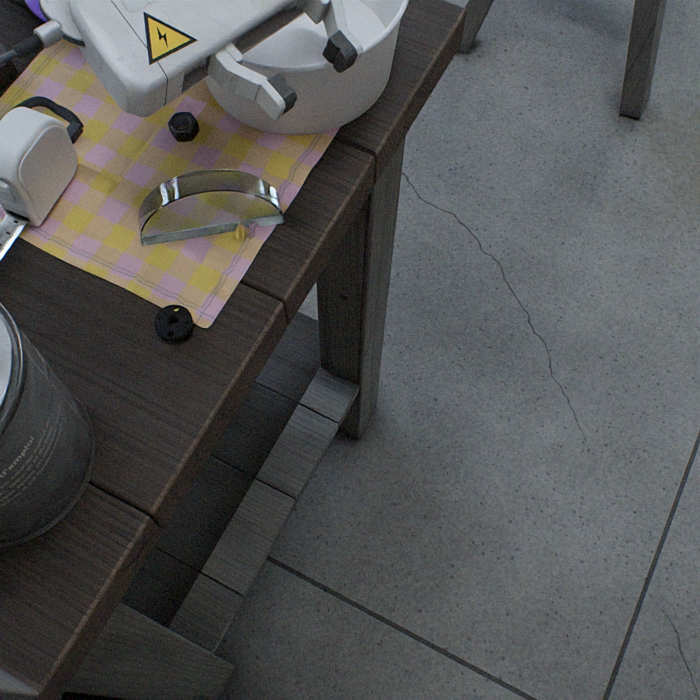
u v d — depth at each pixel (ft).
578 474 4.643
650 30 5.061
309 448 3.835
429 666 4.220
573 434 4.740
